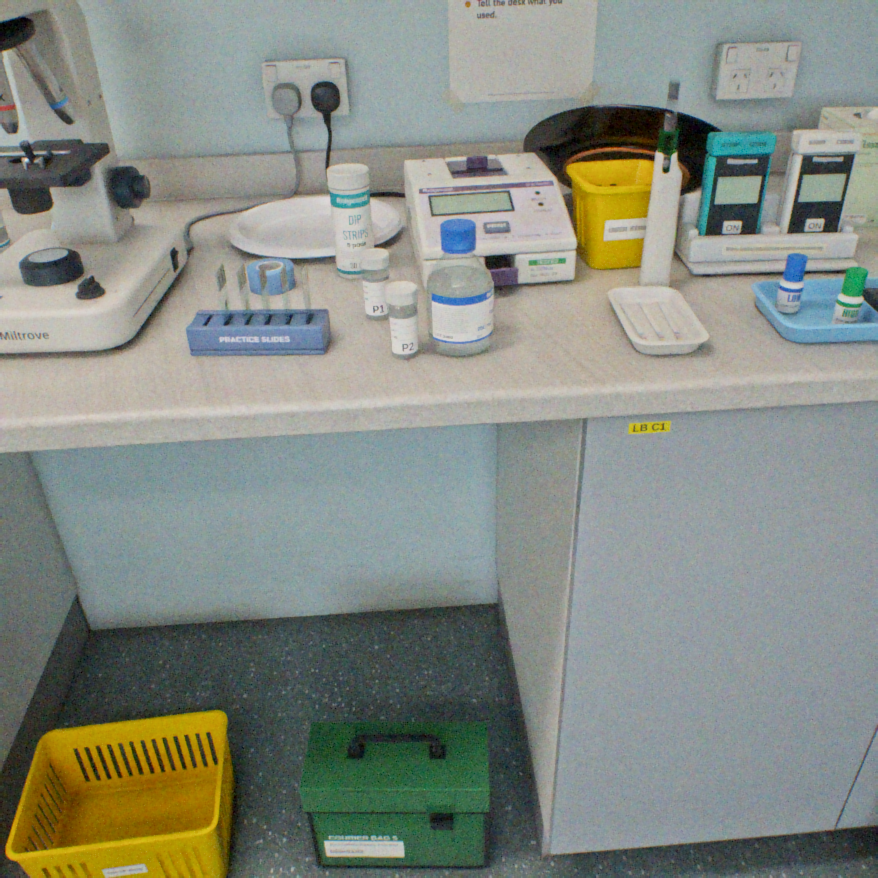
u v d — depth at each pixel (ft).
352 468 5.068
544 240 2.915
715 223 3.024
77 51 2.732
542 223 2.965
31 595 4.763
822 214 3.010
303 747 4.823
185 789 4.598
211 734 4.485
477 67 3.862
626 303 2.836
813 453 2.645
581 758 3.439
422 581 5.618
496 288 3.006
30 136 2.829
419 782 3.814
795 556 2.888
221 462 4.979
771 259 3.047
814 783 3.661
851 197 3.385
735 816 3.761
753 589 2.963
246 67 3.797
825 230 3.044
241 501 5.148
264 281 2.551
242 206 3.923
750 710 3.343
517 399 2.383
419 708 5.036
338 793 3.814
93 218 2.987
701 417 2.539
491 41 3.804
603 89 3.956
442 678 5.226
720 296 2.893
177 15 3.660
